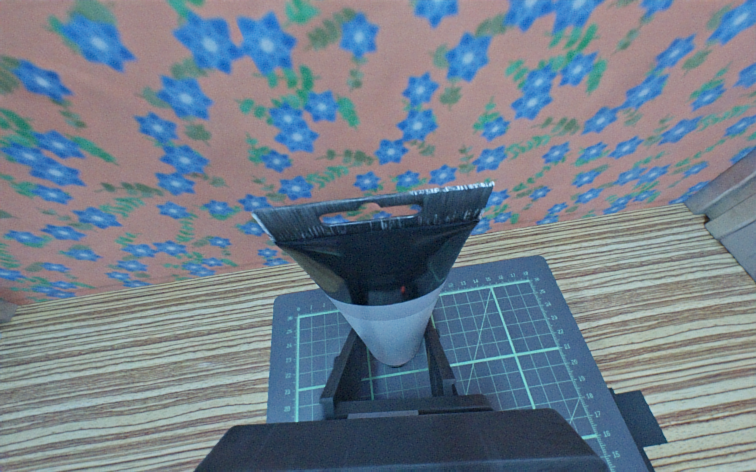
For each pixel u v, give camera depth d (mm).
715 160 207
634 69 135
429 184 185
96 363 214
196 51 104
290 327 215
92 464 182
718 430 171
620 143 177
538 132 160
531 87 136
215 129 131
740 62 140
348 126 140
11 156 129
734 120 174
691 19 119
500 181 193
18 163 132
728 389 181
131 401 199
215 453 75
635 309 209
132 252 203
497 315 210
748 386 181
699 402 178
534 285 220
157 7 92
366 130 143
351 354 132
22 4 87
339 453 72
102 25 94
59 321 233
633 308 210
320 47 109
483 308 213
